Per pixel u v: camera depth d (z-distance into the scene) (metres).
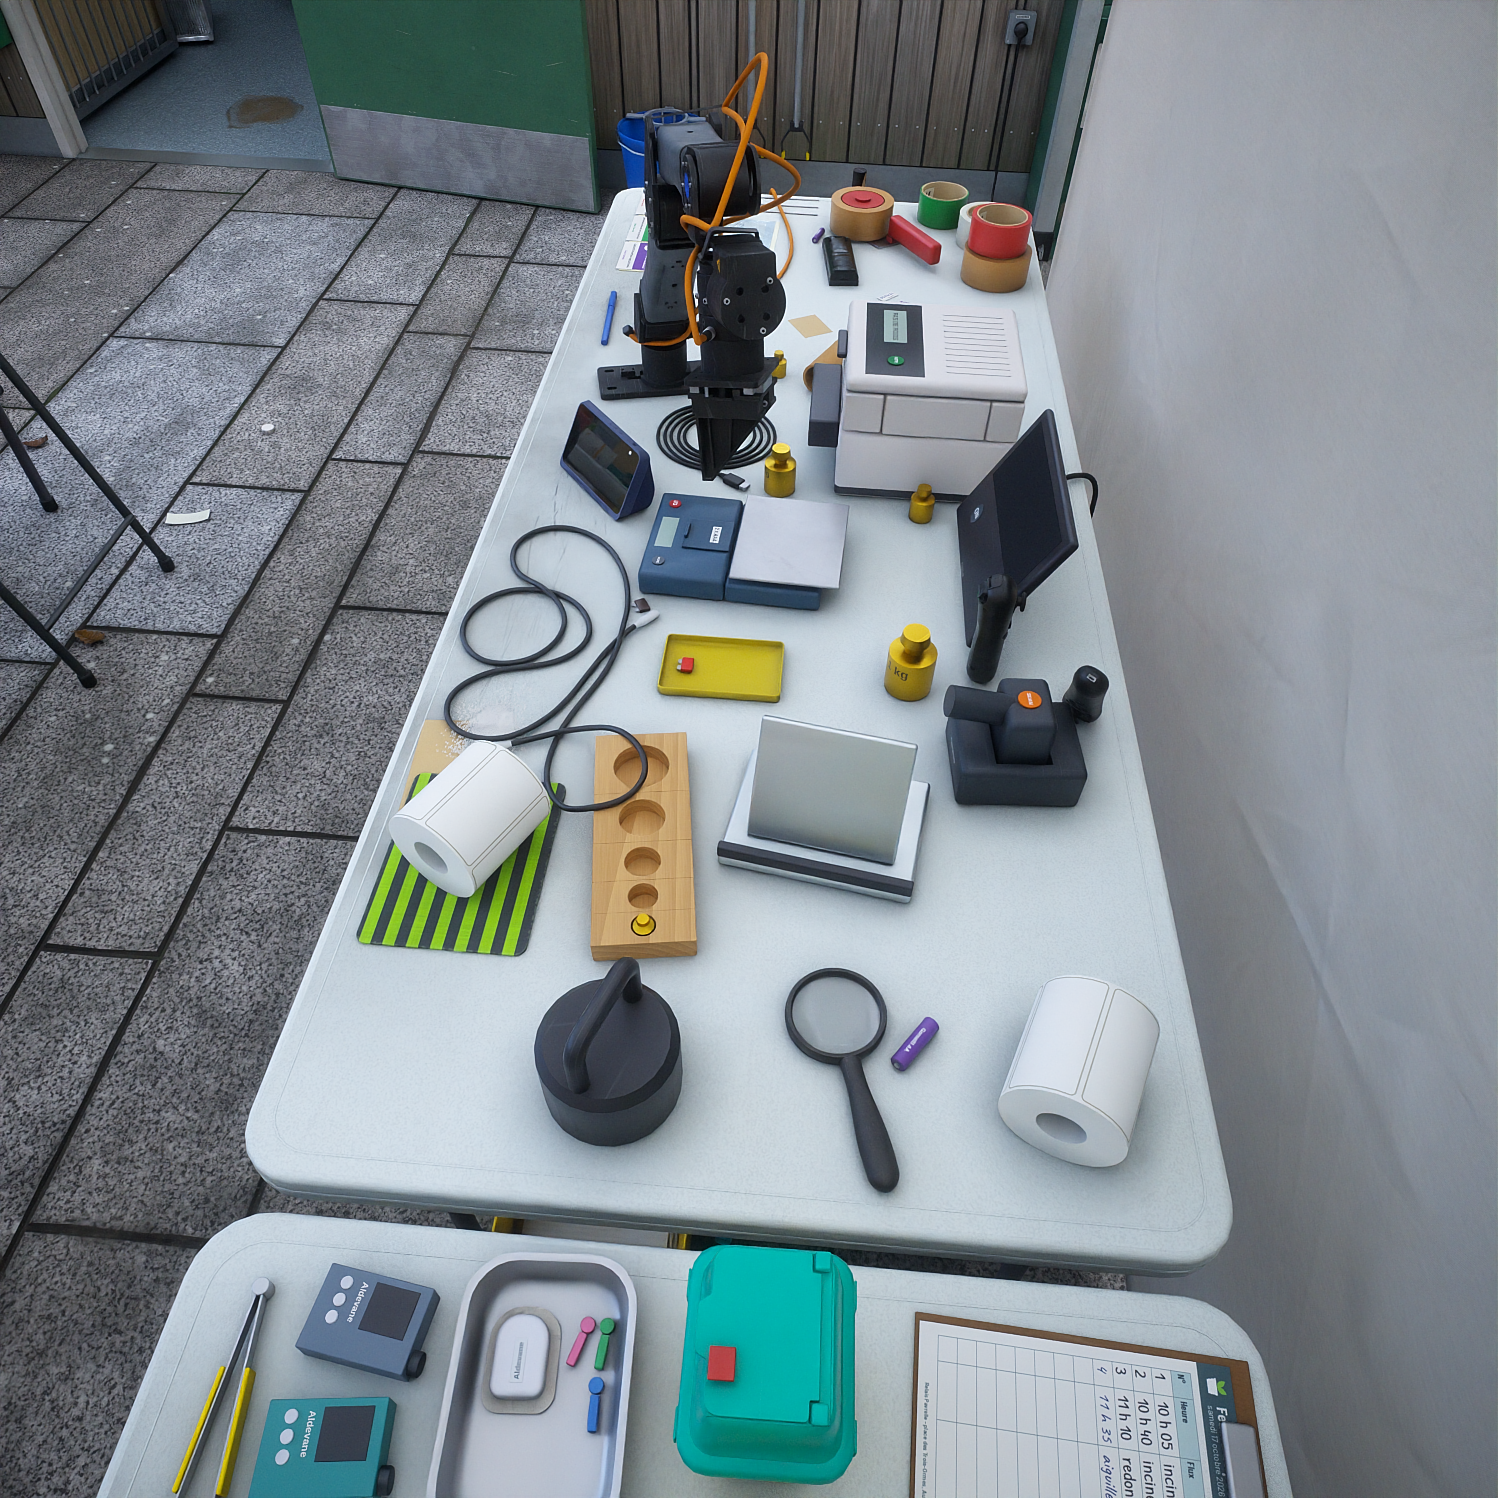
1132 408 1.632
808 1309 0.590
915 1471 0.698
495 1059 0.881
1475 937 0.753
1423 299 0.878
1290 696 1.063
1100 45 3.055
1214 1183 0.828
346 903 0.976
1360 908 0.906
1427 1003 0.802
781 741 0.974
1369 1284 0.850
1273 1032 1.046
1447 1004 0.778
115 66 4.268
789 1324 0.585
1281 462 1.121
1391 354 0.920
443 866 0.966
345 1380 0.728
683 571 1.243
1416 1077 0.809
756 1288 0.597
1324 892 0.968
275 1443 0.685
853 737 0.958
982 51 3.407
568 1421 0.714
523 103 3.452
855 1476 0.699
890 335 1.340
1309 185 1.107
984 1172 0.830
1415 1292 0.790
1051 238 2.245
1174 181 1.562
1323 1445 0.902
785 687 1.168
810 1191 0.817
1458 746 0.789
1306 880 1.004
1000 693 1.027
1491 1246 0.712
